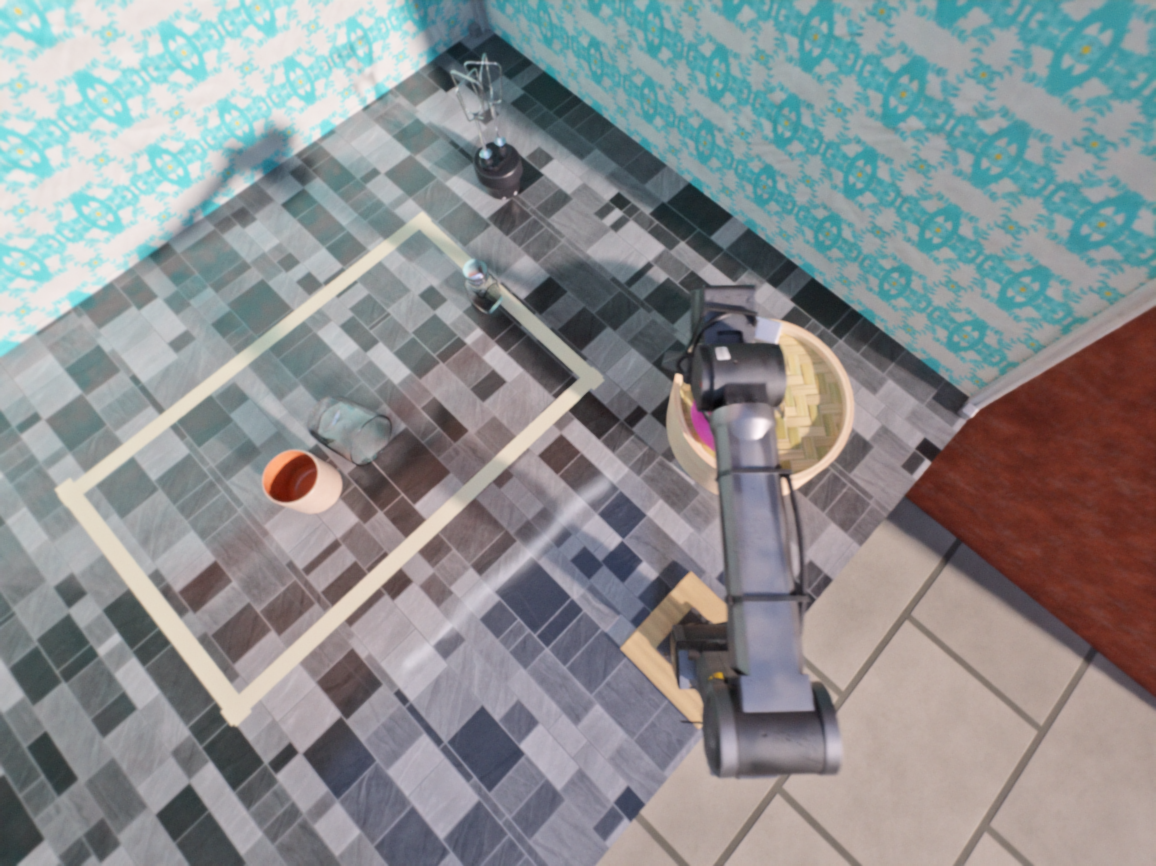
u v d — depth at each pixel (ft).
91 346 3.203
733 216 3.506
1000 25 1.870
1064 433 3.891
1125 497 3.916
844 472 3.010
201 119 3.113
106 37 2.607
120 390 3.123
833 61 2.362
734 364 1.576
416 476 2.987
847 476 3.004
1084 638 5.504
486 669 2.701
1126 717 5.322
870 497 2.970
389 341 3.226
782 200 3.121
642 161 3.630
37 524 2.895
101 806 2.517
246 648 2.721
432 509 2.934
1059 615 5.524
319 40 3.278
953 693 5.375
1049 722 5.305
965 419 3.096
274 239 3.430
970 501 5.212
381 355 3.199
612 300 3.318
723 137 3.107
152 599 2.786
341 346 3.215
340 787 2.546
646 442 3.053
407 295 3.319
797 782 5.138
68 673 2.682
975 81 2.037
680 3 2.701
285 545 2.872
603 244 3.436
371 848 2.476
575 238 3.448
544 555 2.866
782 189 3.064
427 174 3.586
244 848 2.472
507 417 3.091
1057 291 2.364
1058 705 5.350
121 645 2.721
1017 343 2.681
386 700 2.656
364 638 2.739
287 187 3.548
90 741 2.595
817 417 2.755
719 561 2.863
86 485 2.958
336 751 2.590
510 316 3.281
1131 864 4.964
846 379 2.765
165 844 2.475
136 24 2.653
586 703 2.659
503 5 3.681
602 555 2.868
